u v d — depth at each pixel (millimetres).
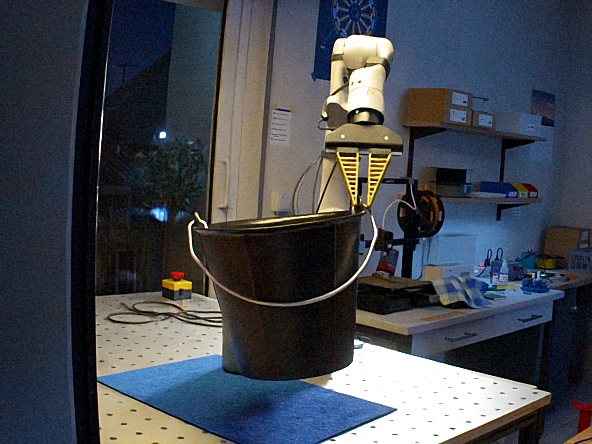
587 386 4423
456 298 2877
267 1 2701
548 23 4450
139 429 1133
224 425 1198
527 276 3829
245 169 2681
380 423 1299
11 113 787
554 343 3734
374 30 3192
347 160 1378
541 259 4284
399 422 1311
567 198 4690
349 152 1380
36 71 744
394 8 3290
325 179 1834
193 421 1197
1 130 807
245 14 2628
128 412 1203
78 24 682
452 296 2884
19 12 790
